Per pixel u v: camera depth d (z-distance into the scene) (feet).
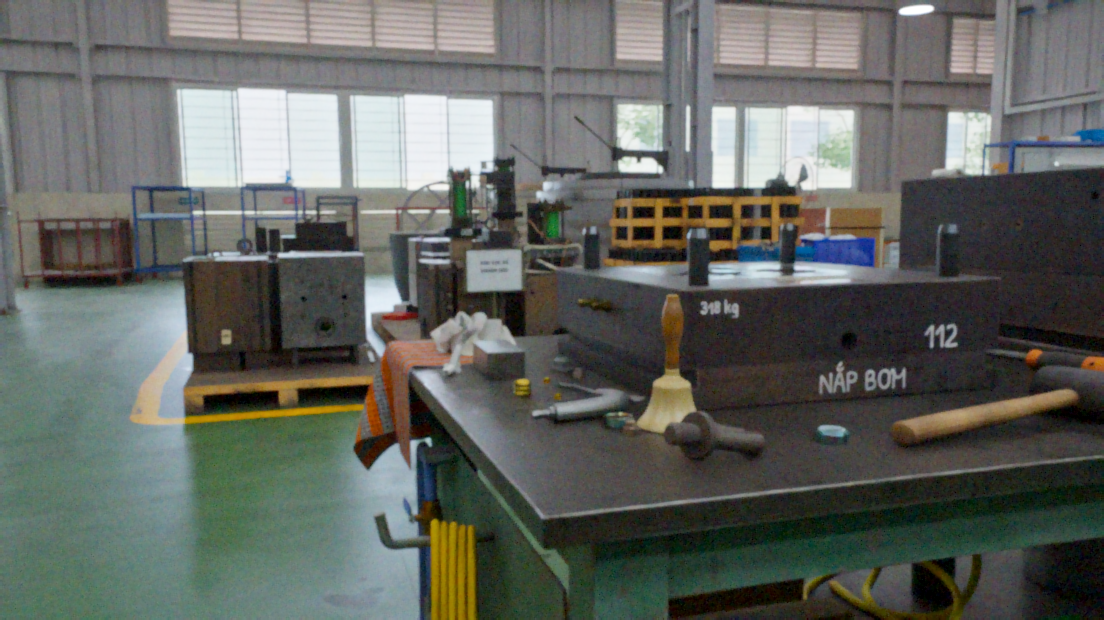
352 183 52.122
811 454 3.051
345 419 14.068
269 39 50.061
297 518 9.449
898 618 5.769
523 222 37.995
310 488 10.490
